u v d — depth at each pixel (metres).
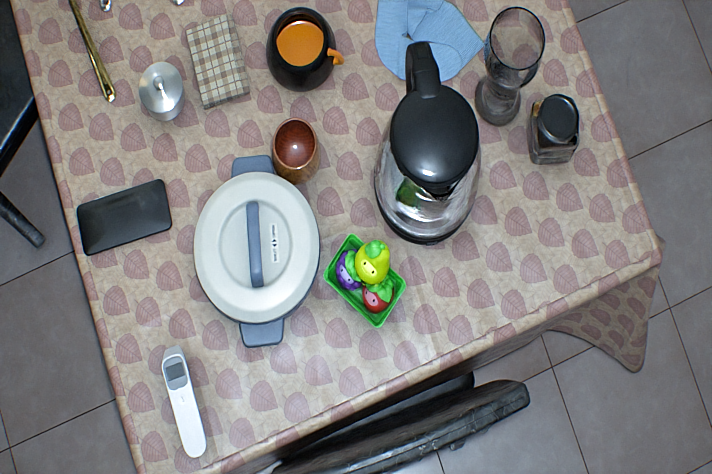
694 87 2.619
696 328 2.512
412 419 1.690
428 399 2.033
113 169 1.800
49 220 2.554
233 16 1.849
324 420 1.729
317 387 1.737
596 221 1.787
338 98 1.824
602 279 1.770
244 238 1.695
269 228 1.698
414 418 1.693
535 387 2.487
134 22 1.847
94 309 1.759
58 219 2.554
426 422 1.591
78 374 2.488
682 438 2.466
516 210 1.790
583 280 1.770
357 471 1.540
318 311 1.759
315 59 1.769
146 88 1.772
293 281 1.678
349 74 1.831
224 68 1.813
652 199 2.568
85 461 2.452
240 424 1.726
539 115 1.722
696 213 2.562
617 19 2.650
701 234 2.553
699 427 2.471
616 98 2.613
